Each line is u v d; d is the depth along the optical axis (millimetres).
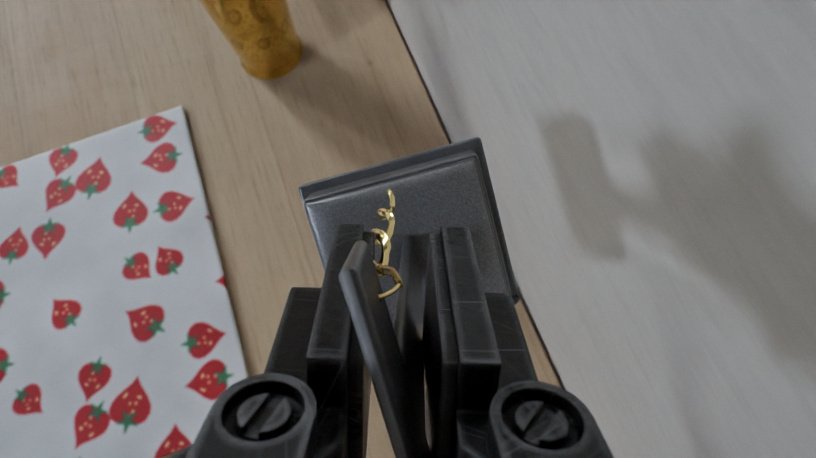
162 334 370
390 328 80
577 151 191
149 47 459
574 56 167
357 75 431
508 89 239
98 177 416
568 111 186
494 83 255
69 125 440
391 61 433
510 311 93
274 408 67
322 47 443
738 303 132
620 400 246
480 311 79
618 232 183
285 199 401
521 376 79
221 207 404
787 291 114
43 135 439
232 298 379
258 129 423
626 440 259
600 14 145
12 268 397
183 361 363
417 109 416
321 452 67
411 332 102
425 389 102
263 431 63
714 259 135
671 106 129
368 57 436
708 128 119
